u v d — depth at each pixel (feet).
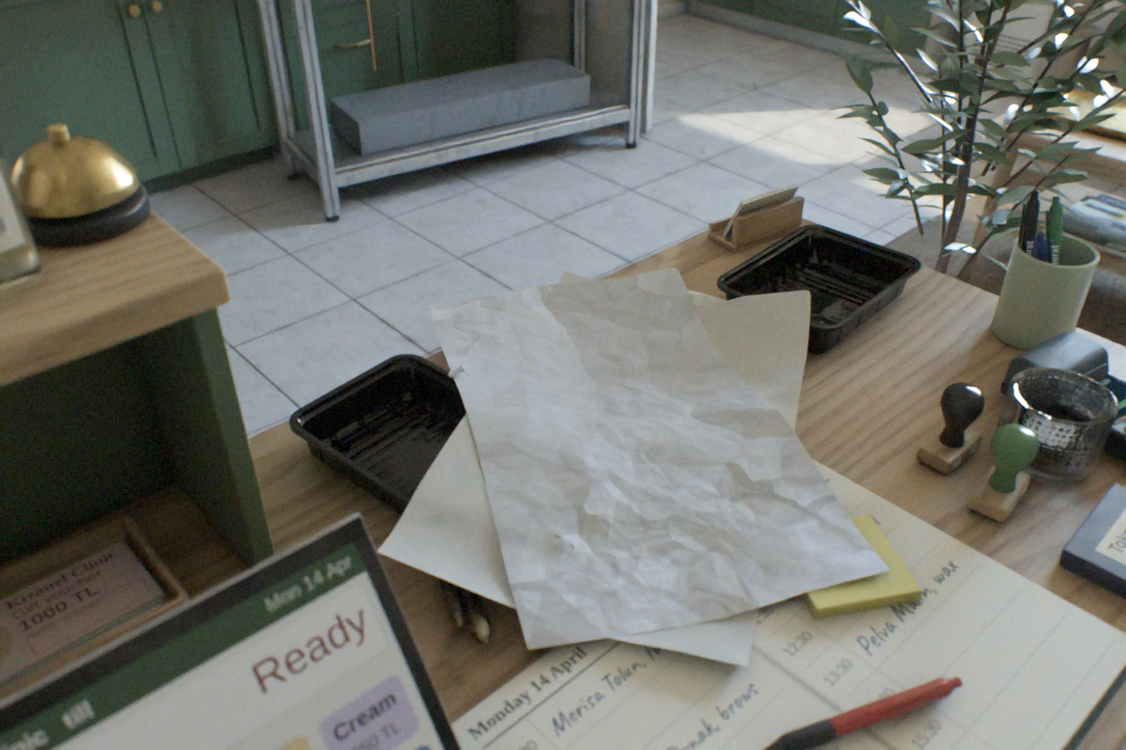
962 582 2.226
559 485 2.404
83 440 2.354
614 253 8.823
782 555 2.253
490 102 9.890
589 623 2.108
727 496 2.416
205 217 9.506
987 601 2.179
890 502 2.499
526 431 2.525
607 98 10.724
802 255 3.508
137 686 1.468
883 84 12.482
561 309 3.123
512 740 1.902
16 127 8.697
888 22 3.934
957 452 2.572
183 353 2.038
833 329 2.941
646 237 9.073
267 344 7.646
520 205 9.660
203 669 1.522
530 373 2.846
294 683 1.598
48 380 2.233
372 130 9.384
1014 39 11.819
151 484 2.534
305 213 9.558
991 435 2.718
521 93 10.022
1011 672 2.022
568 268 8.602
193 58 9.469
